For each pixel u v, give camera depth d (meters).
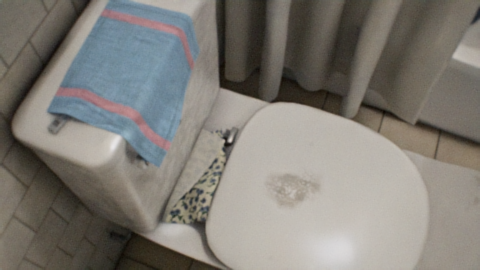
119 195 0.767
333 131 1.065
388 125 1.594
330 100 1.633
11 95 0.673
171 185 1.004
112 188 0.735
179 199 1.000
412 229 0.969
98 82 0.685
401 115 1.383
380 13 0.986
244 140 1.054
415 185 1.012
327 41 1.208
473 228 1.434
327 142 1.051
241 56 1.331
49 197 0.880
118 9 0.752
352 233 0.962
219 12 1.242
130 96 0.680
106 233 1.225
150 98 0.700
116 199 0.785
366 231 0.964
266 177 1.013
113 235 1.249
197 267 1.384
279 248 0.949
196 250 0.995
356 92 1.266
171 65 0.734
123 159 0.695
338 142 1.052
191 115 0.970
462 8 0.943
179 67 0.766
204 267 1.384
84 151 0.645
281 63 1.277
